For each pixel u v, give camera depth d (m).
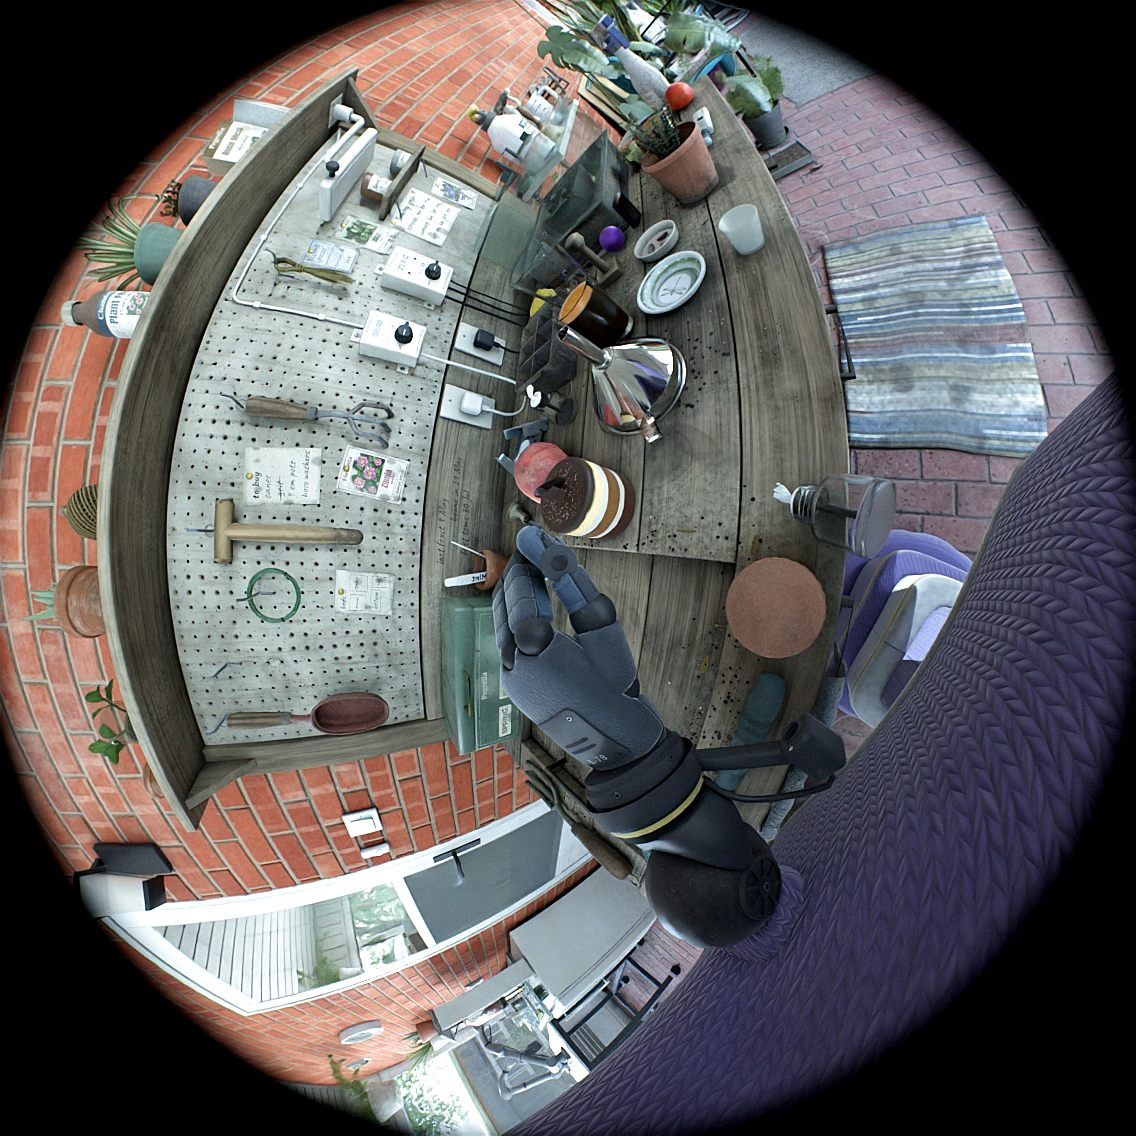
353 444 0.369
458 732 0.410
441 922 0.568
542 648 0.113
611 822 0.092
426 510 0.463
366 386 0.364
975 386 0.251
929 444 0.401
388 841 0.470
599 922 0.852
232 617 0.267
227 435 0.231
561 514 0.279
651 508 0.280
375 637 0.432
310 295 0.251
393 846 0.476
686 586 0.277
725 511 0.217
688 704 0.266
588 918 0.877
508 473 0.546
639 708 0.112
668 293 0.232
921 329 0.329
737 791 0.185
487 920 0.712
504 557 0.489
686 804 0.089
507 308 0.484
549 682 0.111
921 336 0.337
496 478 0.544
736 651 0.206
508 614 0.128
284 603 0.325
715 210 0.167
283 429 0.289
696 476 0.238
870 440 0.545
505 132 0.260
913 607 0.228
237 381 0.221
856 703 0.279
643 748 0.108
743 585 0.168
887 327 0.413
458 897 0.618
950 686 0.060
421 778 0.535
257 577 0.279
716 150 0.131
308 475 0.329
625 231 0.280
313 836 0.348
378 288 0.320
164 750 0.131
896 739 0.083
